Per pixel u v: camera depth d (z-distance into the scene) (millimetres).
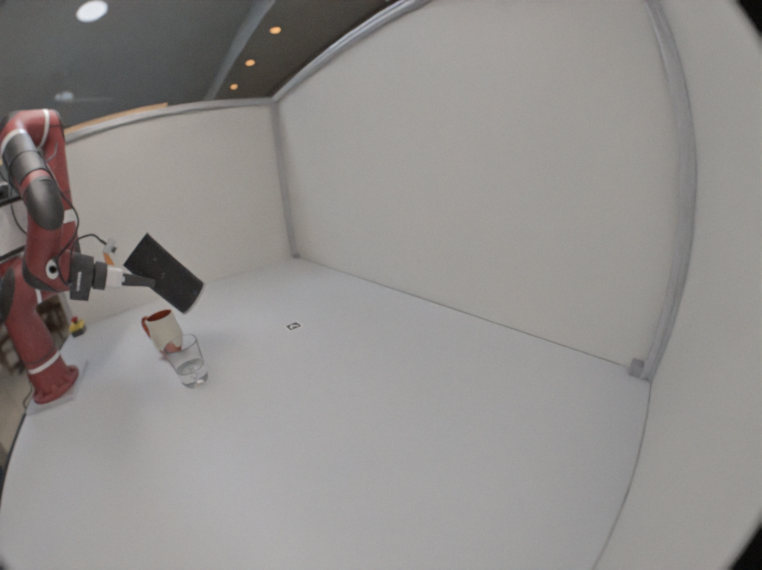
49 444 277
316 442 402
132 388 520
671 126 233
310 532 255
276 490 315
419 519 263
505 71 450
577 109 372
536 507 237
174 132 1022
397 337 682
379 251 980
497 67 459
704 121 133
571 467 272
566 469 273
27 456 211
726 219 115
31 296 358
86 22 642
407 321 752
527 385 454
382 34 646
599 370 433
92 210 856
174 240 1151
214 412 468
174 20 1216
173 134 1022
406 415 442
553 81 383
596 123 353
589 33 274
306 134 1135
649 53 200
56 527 120
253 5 1370
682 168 232
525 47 390
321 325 781
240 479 329
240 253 1378
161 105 2714
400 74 663
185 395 512
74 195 776
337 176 1045
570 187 443
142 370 596
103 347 713
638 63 230
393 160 798
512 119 487
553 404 394
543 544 185
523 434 355
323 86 941
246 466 353
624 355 417
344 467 354
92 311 926
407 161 758
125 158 905
